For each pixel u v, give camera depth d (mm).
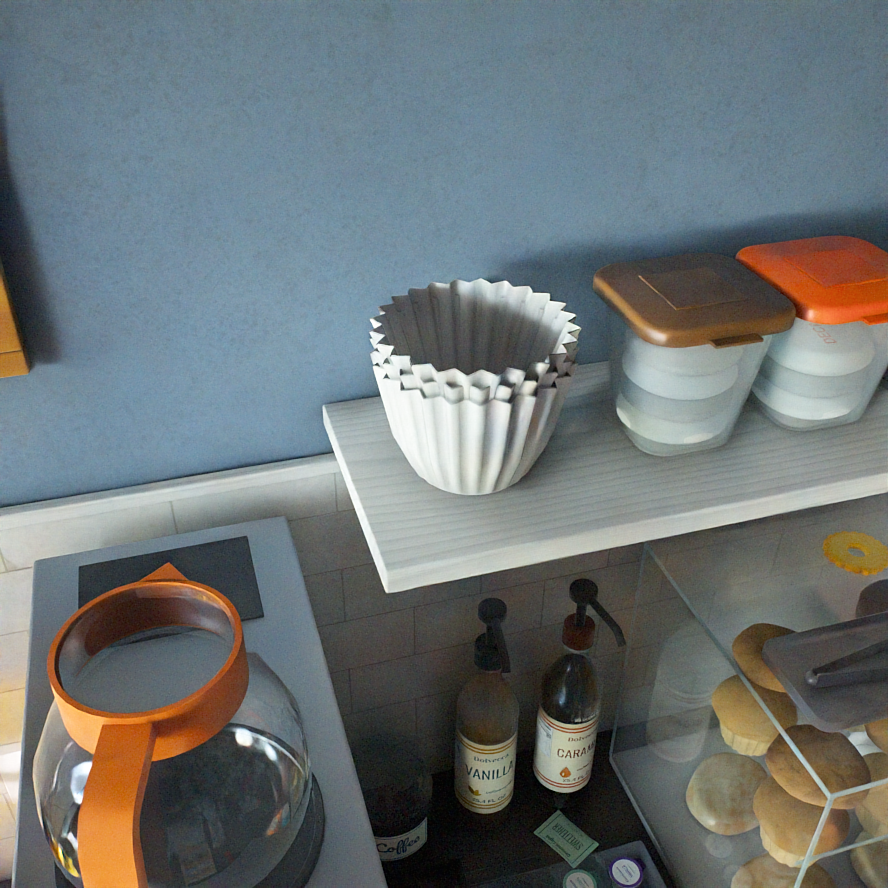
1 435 799
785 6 782
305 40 693
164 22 661
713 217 876
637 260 879
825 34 806
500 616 961
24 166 687
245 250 769
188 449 857
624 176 827
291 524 920
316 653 724
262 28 681
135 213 728
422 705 1125
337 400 873
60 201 708
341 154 747
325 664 716
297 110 719
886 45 828
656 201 850
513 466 727
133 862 428
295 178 748
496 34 729
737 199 873
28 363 755
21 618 892
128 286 758
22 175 690
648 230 865
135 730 462
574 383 894
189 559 806
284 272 789
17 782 1009
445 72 734
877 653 875
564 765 1108
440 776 1202
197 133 708
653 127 809
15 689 938
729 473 777
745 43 790
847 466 784
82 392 798
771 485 764
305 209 764
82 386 795
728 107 818
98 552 819
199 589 538
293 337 824
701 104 810
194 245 755
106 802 432
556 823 1142
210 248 760
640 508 740
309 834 595
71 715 475
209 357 813
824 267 783
